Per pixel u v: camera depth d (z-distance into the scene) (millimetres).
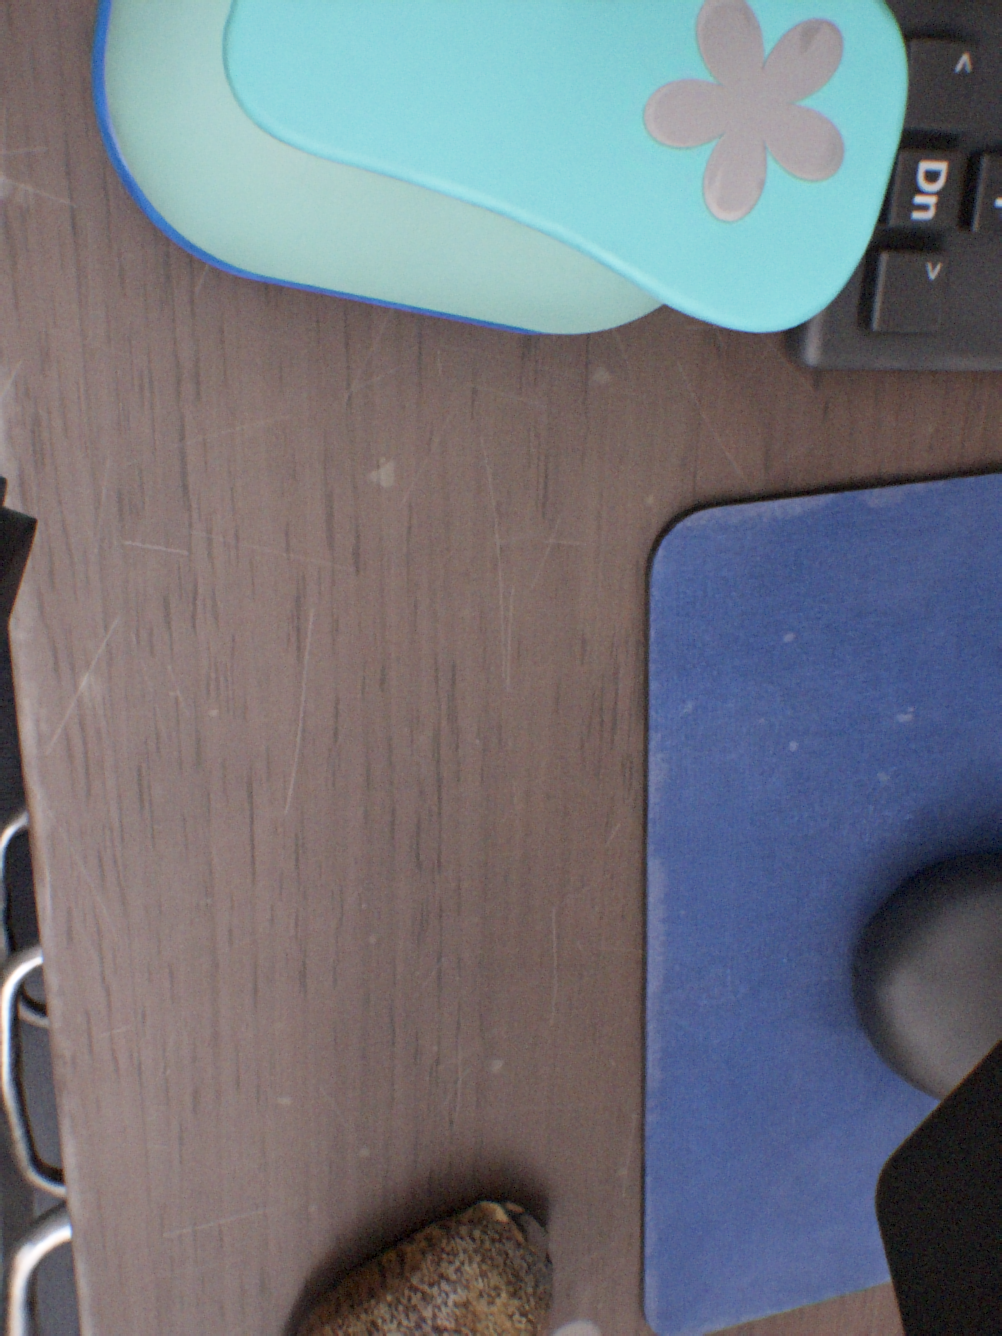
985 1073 95
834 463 324
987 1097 94
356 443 290
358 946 330
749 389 311
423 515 299
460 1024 345
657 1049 360
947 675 348
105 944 311
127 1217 336
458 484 299
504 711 320
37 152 255
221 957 320
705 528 315
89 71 253
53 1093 1148
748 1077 372
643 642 325
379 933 330
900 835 360
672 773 334
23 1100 631
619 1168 375
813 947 364
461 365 291
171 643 293
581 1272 384
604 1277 387
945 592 339
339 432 288
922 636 342
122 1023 318
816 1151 388
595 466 307
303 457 288
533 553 309
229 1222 345
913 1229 96
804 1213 395
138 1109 327
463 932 337
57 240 261
